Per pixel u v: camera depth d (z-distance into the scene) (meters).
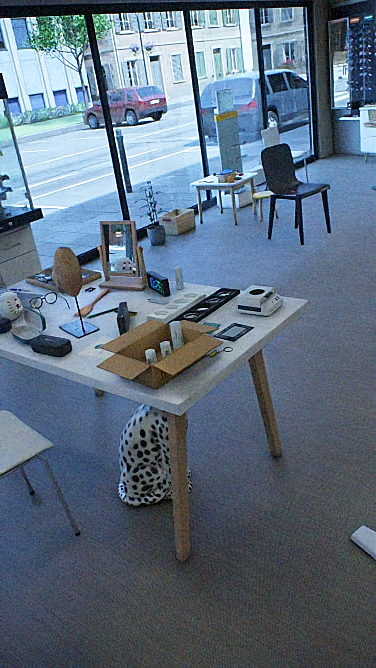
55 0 4.817
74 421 2.983
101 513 2.312
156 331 1.865
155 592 1.918
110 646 1.756
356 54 8.226
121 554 2.096
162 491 2.287
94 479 2.519
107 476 2.526
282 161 5.352
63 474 2.584
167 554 2.064
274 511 2.183
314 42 8.391
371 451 2.421
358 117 8.319
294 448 2.515
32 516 2.355
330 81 8.747
